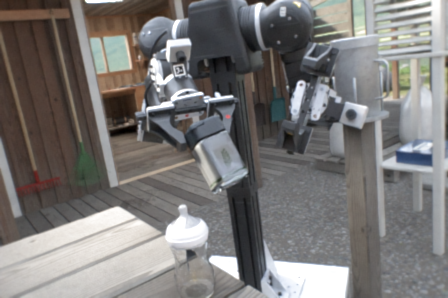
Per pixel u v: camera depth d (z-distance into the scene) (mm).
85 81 3643
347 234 2266
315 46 550
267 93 5099
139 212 3094
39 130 3462
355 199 1508
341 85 1392
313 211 2652
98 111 3742
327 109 615
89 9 6456
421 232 2170
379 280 1597
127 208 3226
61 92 3541
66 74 3449
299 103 590
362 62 1333
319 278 1071
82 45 3584
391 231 2229
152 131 587
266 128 5157
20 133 3370
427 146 2051
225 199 3121
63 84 3525
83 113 3683
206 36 808
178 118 630
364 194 1468
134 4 6589
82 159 3630
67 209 3418
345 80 1372
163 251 792
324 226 2408
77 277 736
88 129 3714
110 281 704
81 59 3599
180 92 606
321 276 1079
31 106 3400
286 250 2181
